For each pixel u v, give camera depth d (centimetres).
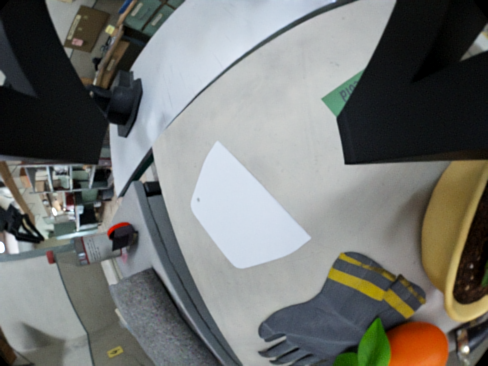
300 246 14.8
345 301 11.4
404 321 7.7
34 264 44.1
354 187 12.2
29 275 36.0
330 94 12.5
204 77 25.2
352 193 12.3
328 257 13.5
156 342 20.4
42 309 31.3
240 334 19.6
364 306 10.0
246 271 18.4
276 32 18.0
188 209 23.0
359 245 11.9
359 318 10.0
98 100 32.3
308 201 14.5
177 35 30.5
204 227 21.2
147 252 31.7
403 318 7.7
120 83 40.0
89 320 58.7
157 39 36.7
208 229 20.9
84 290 70.5
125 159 44.4
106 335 52.9
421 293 7.1
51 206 226.7
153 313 22.5
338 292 12.2
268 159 16.4
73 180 228.8
